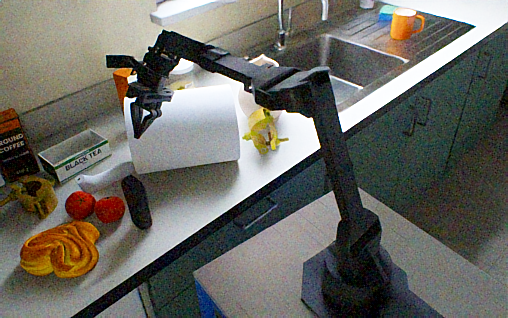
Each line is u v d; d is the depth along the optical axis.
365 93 1.406
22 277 0.892
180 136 1.024
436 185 2.417
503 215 2.224
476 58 1.874
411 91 1.449
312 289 0.874
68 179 1.127
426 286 0.881
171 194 1.069
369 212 0.789
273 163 1.148
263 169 1.130
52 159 1.164
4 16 1.088
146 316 1.094
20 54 1.154
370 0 1.957
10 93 1.179
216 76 1.546
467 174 2.479
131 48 1.374
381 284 0.793
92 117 1.361
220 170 1.134
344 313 0.831
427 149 1.937
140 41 1.385
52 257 0.874
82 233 0.922
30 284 0.877
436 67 1.530
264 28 1.721
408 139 1.730
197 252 1.076
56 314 0.822
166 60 0.889
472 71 1.909
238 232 1.166
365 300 0.804
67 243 0.898
